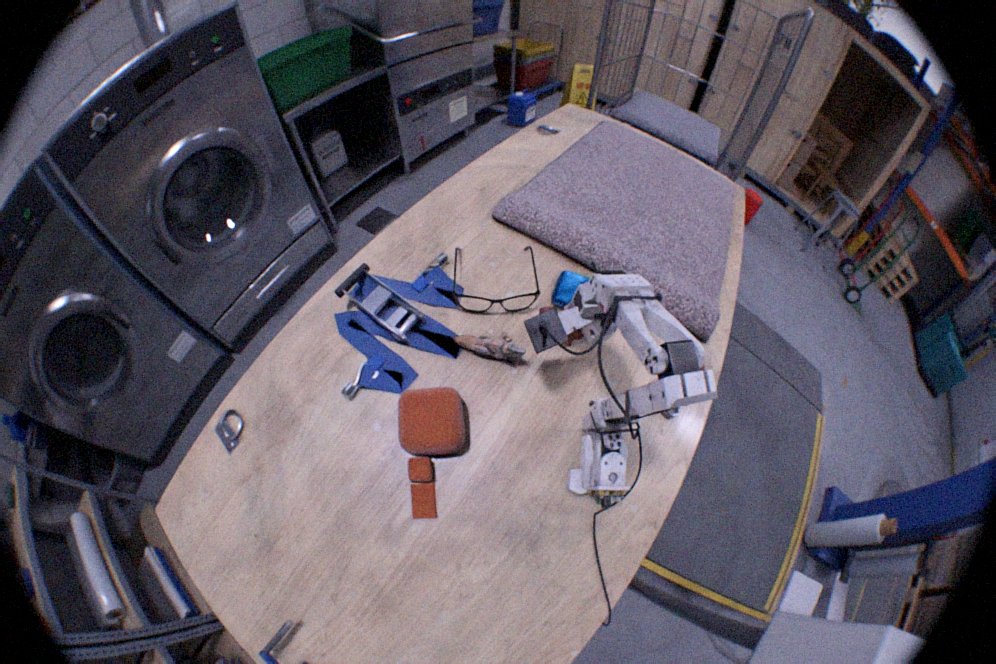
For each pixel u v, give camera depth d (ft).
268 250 4.271
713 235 2.034
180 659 1.554
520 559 1.187
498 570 1.164
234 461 1.320
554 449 1.417
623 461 1.156
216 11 1.292
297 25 3.696
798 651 0.367
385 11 3.326
